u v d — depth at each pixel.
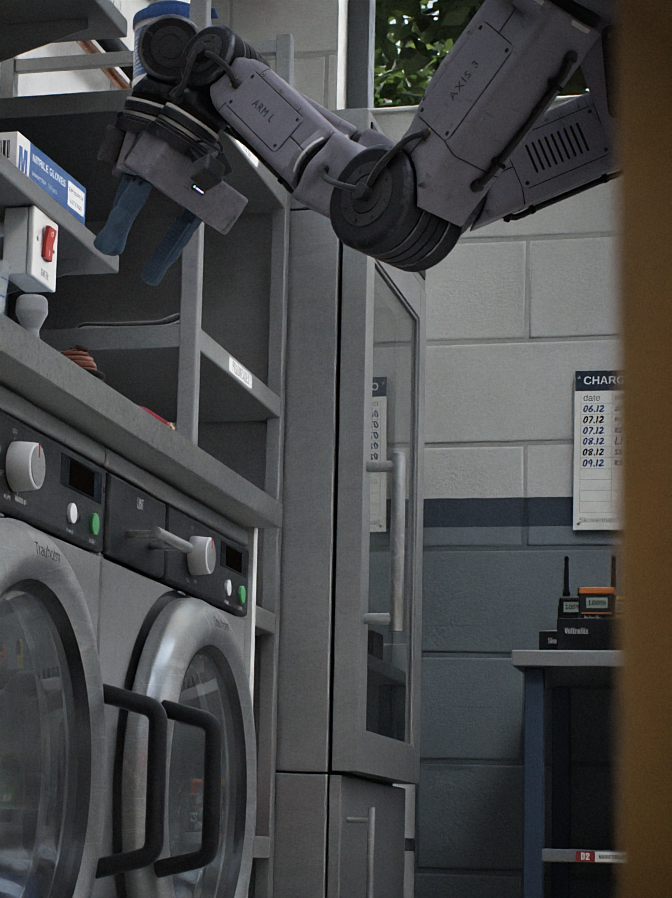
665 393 0.146
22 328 1.924
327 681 3.356
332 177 1.993
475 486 4.635
